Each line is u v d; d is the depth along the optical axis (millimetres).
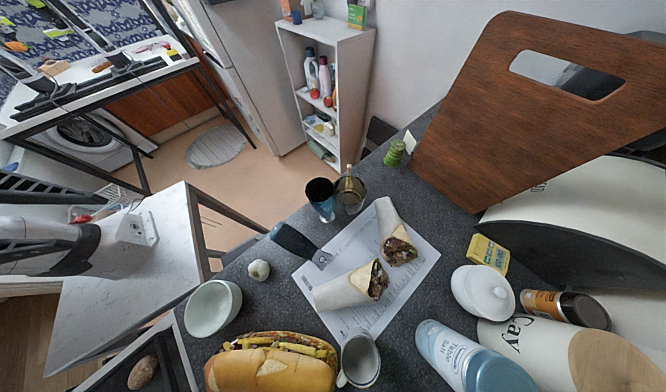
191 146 1840
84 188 1320
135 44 1194
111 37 1122
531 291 286
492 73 208
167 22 802
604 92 265
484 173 299
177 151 1805
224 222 1345
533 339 191
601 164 280
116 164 1645
